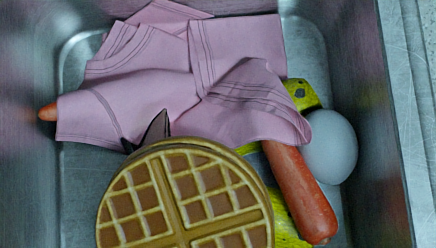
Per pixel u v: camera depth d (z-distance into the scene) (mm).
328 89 725
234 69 717
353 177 664
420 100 542
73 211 688
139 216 604
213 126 672
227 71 716
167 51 725
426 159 530
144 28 727
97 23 732
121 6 700
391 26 561
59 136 676
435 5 569
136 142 671
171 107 698
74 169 700
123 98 662
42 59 681
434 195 522
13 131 576
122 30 728
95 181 697
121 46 730
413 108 541
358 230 658
